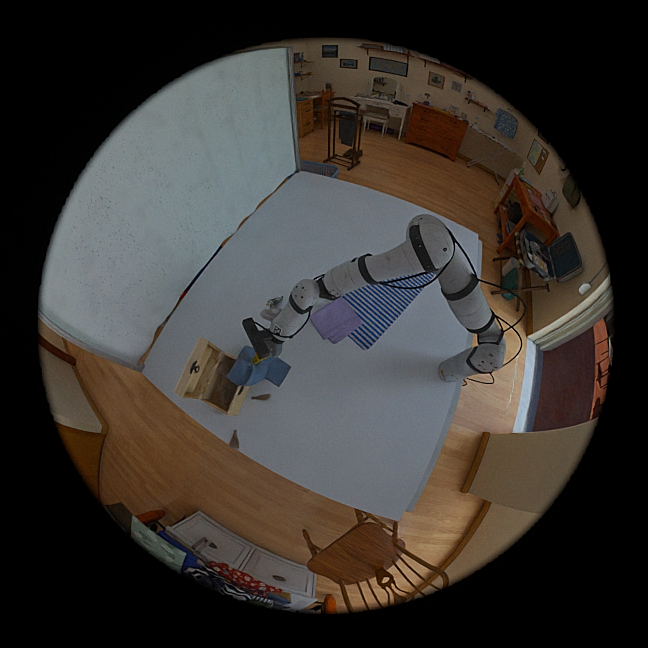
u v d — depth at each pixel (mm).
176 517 1093
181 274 903
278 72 603
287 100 827
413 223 392
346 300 940
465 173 2838
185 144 552
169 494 1179
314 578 851
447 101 2142
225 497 1231
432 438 726
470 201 2481
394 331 891
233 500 1226
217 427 739
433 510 1184
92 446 1063
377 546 797
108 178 341
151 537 508
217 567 606
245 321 614
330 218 1137
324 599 739
